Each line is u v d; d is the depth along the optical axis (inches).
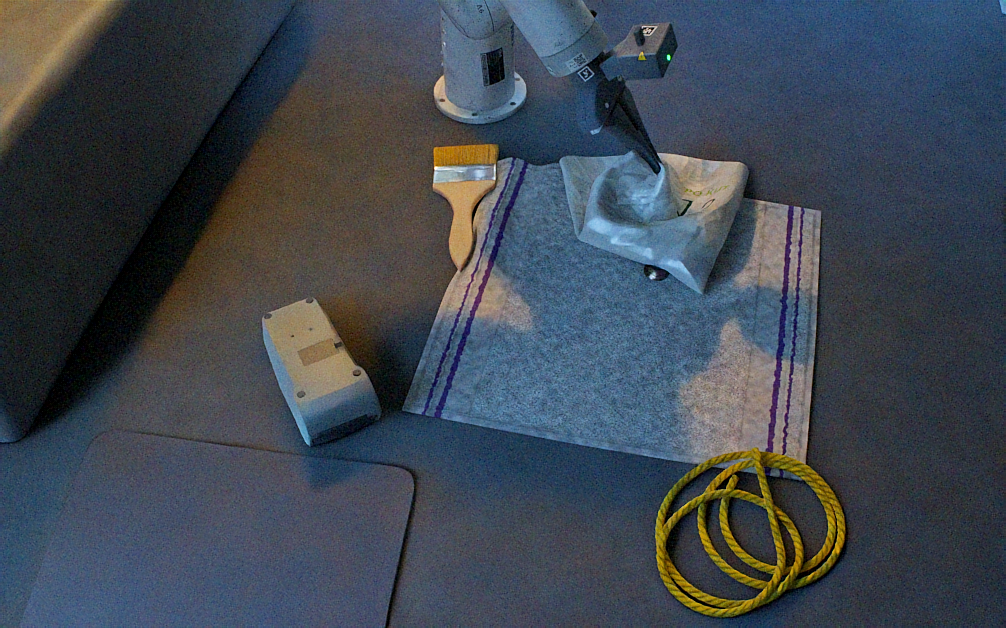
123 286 49.94
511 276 49.66
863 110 57.75
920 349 46.56
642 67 45.31
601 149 55.62
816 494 41.69
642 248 48.55
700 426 44.00
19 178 40.08
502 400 45.07
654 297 48.67
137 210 50.09
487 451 43.59
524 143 56.02
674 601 39.01
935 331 47.23
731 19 63.58
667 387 45.35
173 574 39.74
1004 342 46.70
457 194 52.86
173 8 49.71
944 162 54.90
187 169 55.38
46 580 39.42
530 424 44.25
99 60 44.25
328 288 49.58
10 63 41.68
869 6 64.84
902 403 44.64
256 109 58.53
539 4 44.90
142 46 47.62
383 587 39.44
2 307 40.34
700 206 51.63
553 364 46.27
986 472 42.16
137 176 49.51
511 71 56.68
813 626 38.09
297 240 51.67
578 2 45.76
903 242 50.97
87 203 45.53
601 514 41.56
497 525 41.33
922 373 45.67
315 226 52.28
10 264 40.45
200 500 41.96
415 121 57.41
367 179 54.43
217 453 43.45
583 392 45.26
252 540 40.77
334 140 56.54
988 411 44.20
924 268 49.81
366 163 55.25
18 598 39.02
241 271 50.41
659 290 48.94
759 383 45.37
